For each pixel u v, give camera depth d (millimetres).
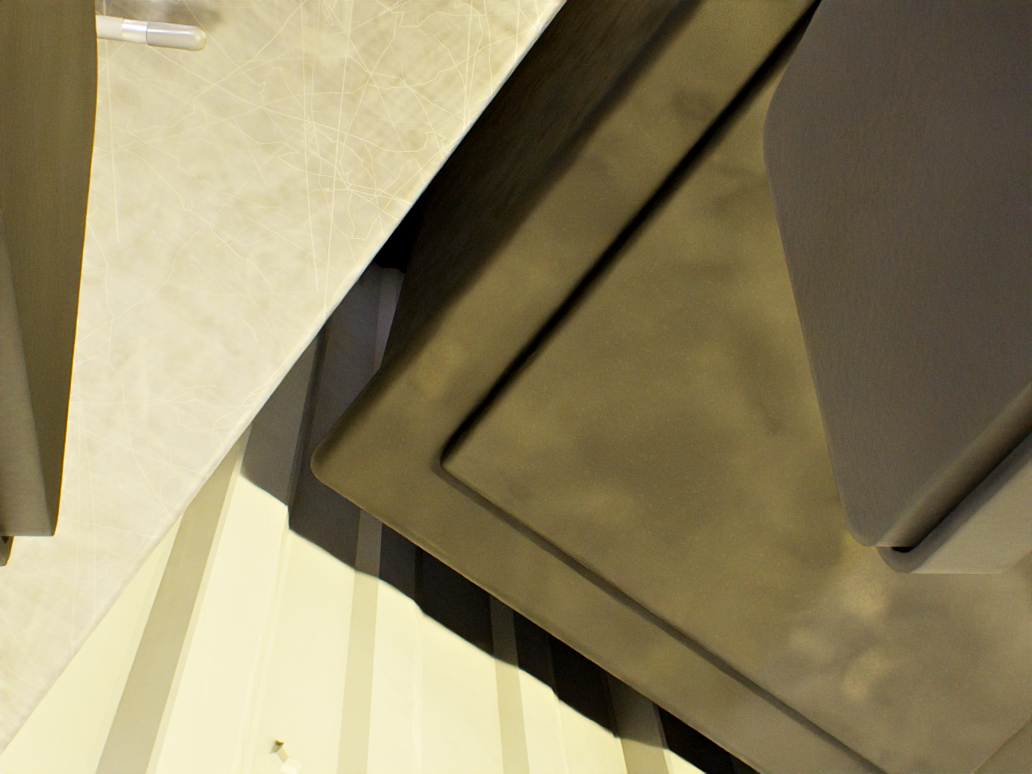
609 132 578
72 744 486
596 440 617
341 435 623
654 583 645
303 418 781
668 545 638
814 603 654
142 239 300
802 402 616
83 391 312
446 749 640
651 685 677
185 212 299
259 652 571
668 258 589
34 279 54
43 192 55
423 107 293
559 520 631
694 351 605
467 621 758
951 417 64
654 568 642
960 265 64
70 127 65
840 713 677
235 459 691
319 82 290
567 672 788
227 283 305
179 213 299
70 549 326
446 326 605
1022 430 62
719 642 659
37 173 53
